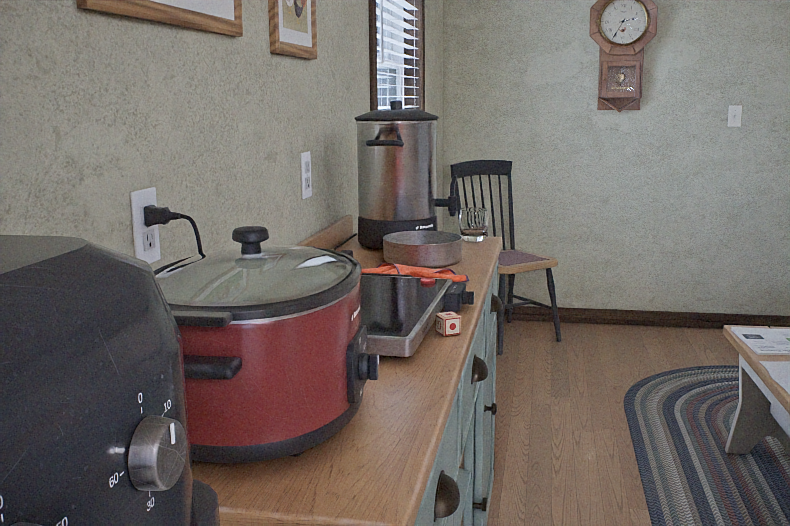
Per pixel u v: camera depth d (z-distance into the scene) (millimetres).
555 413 3216
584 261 4436
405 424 960
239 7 1435
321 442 867
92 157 1013
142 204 1134
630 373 3669
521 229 4467
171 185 1233
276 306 794
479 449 1844
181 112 1259
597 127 4271
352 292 922
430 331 1344
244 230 916
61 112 943
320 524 745
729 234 4251
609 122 4253
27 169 883
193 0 1261
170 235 1235
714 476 2639
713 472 2668
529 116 4329
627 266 4394
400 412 998
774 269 4242
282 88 1737
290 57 1784
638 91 4106
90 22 996
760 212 4195
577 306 4497
